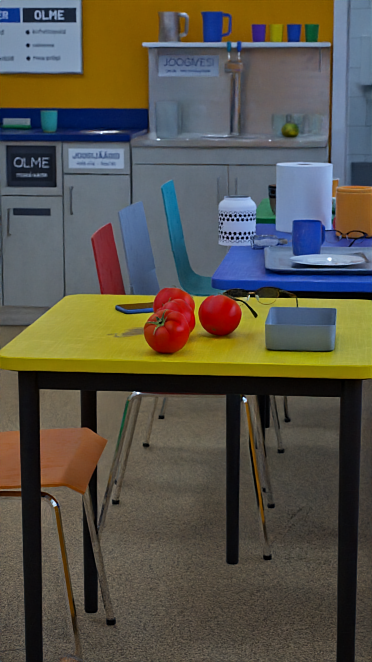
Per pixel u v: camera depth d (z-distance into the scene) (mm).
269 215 4862
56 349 2625
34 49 7138
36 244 6720
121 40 7093
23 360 2557
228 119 7078
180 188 6591
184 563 3635
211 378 2573
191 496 4190
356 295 3470
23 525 2662
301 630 3212
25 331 2798
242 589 3458
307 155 6495
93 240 3595
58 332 2788
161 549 3739
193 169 6567
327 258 3717
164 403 5080
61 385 2608
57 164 6637
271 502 4077
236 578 3531
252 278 3471
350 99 9961
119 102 7152
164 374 2581
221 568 3600
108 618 3239
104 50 7112
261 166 6528
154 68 7074
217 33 6865
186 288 5072
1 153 6658
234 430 3559
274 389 2563
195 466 4497
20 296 6776
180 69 7060
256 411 3999
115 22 7080
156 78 7082
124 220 4286
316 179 4349
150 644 3135
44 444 3075
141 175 6601
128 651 3098
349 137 10010
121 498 4171
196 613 3309
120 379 2593
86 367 2546
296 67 6993
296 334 2598
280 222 4411
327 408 5242
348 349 2625
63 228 6703
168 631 3206
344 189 4214
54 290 6751
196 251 6637
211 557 3679
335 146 7056
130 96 7140
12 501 4144
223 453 4645
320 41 6982
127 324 2871
